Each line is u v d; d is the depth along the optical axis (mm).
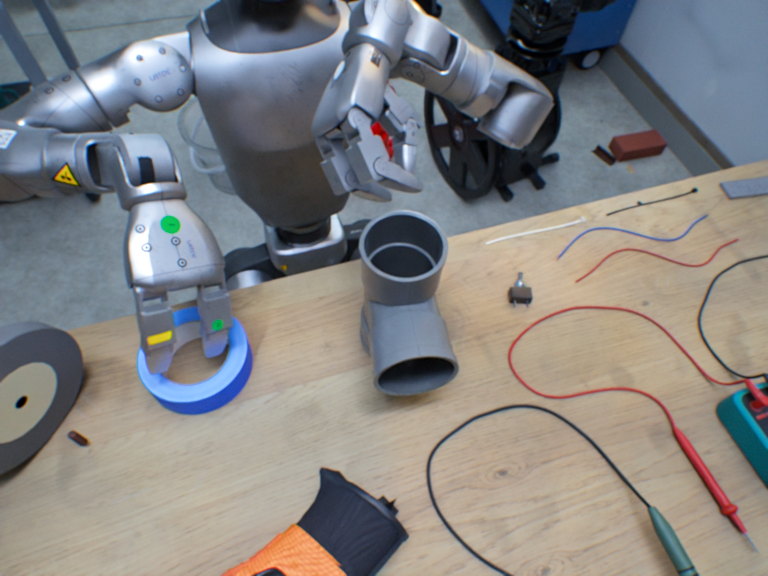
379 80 476
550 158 2044
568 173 2083
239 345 595
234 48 580
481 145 1915
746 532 549
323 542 463
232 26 581
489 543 532
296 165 696
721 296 705
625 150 2083
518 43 1605
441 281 699
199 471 557
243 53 582
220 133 638
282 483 554
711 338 670
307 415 594
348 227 972
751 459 582
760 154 1829
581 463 579
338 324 658
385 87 482
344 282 691
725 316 688
